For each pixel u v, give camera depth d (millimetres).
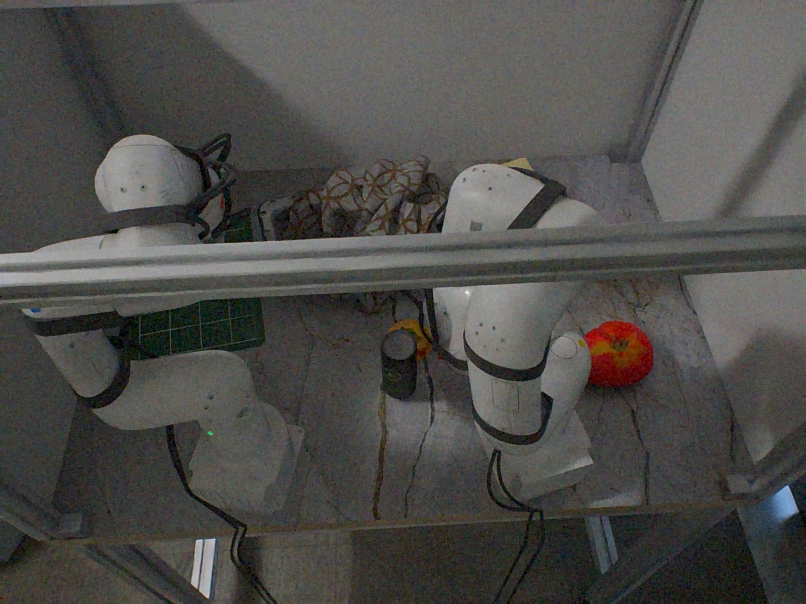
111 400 726
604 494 965
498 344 597
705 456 996
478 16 1097
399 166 1211
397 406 1047
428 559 1798
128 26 1079
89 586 1772
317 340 1118
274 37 1108
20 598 1759
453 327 771
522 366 609
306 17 1082
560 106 1256
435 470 988
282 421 953
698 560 1791
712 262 494
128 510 960
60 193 1041
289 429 1022
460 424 1029
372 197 1178
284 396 1060
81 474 992
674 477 978
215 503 936
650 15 1114
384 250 487
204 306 1157
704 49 1070
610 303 1153
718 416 1032
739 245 479
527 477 902
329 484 978
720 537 1824
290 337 1122
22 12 961
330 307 1156
